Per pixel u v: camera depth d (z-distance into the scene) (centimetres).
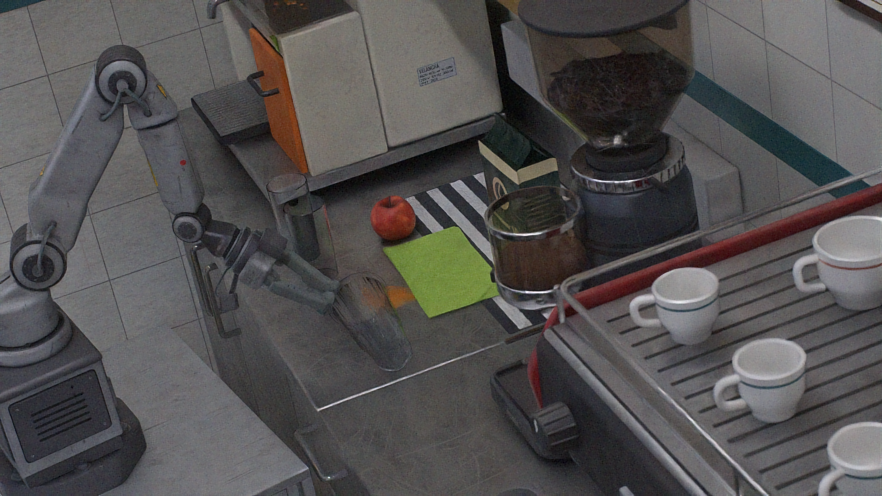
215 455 269.2
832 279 167.5
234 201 314.1
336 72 300.3
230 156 330.3
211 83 352.4
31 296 256.9
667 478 155.3
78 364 257.4
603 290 178.6
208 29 347.7
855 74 206.7
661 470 156.3
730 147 245.1
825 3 207.9
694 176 245.9
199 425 276.9
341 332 270.1
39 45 337.0
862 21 201.4
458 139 313.8
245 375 338.6
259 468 264.3
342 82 301.5
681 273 170.8
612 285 179.0
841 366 162.2
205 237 258.1
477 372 254.3
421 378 255.5
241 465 265.8
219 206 313.5
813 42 213.6
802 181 228.1
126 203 356.0
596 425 167.3
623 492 163.6
